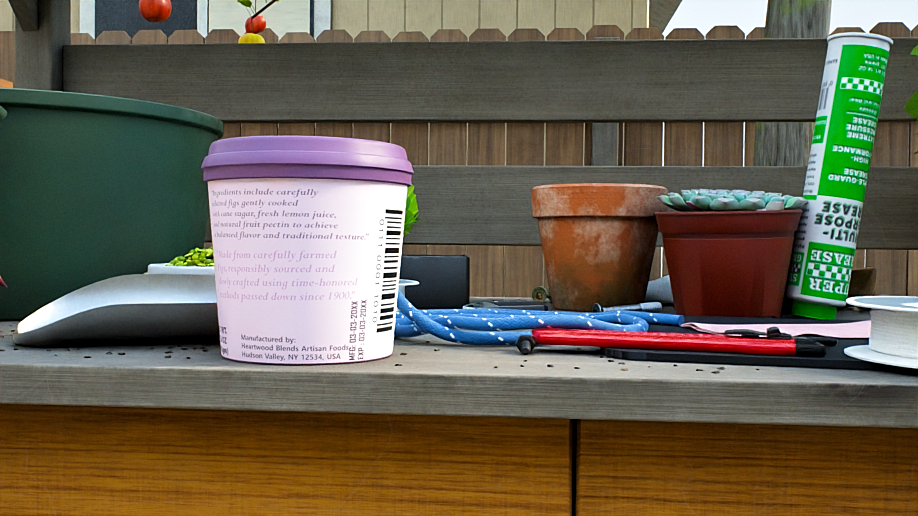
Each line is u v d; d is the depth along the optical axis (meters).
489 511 0.454
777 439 0.441
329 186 0.440
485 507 0.454
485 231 1.001
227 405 0.433
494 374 0.423
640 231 0.807
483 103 0.999
